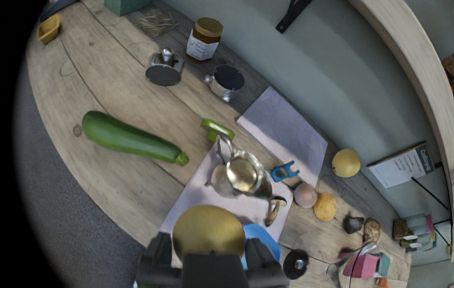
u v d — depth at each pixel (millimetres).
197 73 367
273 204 334
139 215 196
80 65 196
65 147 147
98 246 510
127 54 277
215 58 417
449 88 81
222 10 386
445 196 462
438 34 200
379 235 438
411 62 90
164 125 280
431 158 395
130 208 192
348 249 393
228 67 372
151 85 291
